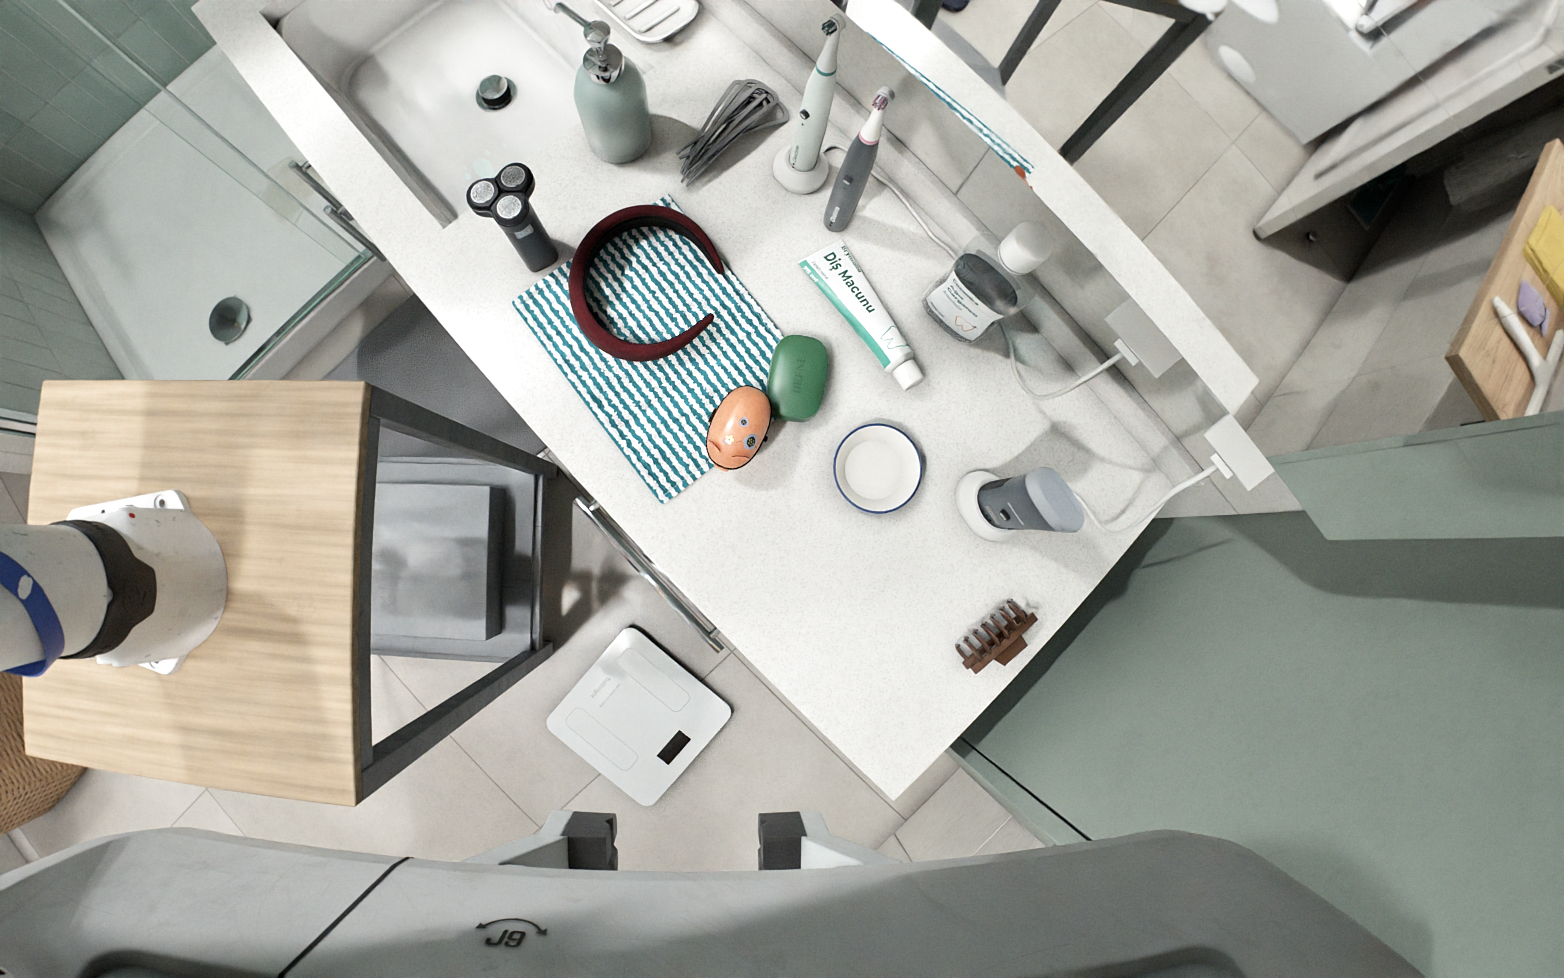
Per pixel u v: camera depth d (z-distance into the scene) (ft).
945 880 0.326
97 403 1.897
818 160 2.344
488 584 4.031
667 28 2.414
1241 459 1.603
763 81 2.445
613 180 2.335
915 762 2.214
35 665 1.316
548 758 4.683
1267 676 1.567
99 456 1.879
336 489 1.977
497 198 1.816
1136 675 2.042
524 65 2.914
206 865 0.271
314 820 4.399
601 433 2.229
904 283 2.407
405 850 4.461
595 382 2.234
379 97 2.819
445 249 2.240
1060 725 2.149
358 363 4.833
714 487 2.250
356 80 2.816
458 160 2.827
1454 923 0.764
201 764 1.810
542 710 4.722
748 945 0.269
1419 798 0.979
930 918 0.290
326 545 1.953
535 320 2.236
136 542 1.605
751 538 2.244
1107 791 1.709
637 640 4.768
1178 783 1.526
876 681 2.233
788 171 2.332
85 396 1.893
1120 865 0.327
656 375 2.260
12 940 0.169
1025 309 2.405
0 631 1.097
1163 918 0.271
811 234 2.390
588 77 1.929
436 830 4.512
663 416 2.247
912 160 2.292
